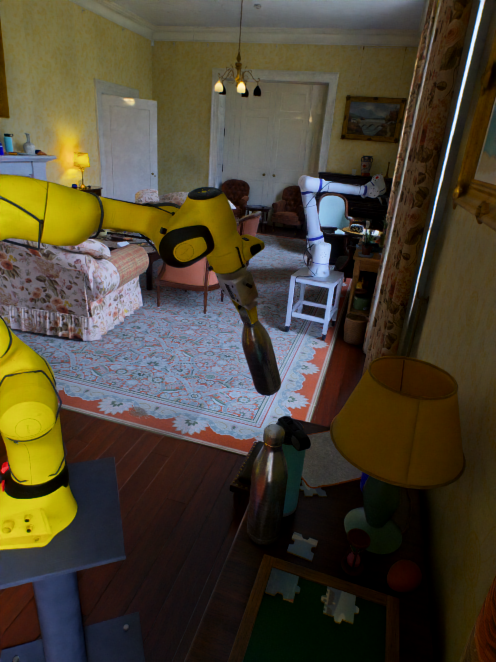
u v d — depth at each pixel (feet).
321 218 24.315
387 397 2.748
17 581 2.868
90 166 24.933
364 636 2.696
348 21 23.209
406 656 2.634
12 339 2.706
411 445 2.696
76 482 3.712
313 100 28.017
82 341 11.947
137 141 26.618
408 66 24.954
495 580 0.866
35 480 3.037
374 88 25.825
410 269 6.301
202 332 13.124
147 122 26.497
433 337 5.360
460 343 3.928
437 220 6.594
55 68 21.138
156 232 2.935
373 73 25.569
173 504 6.892
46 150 21.536
